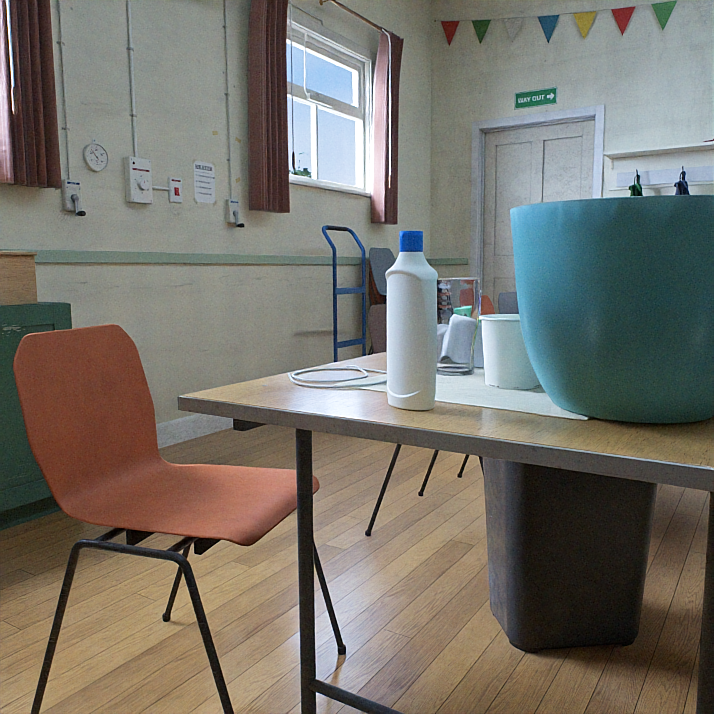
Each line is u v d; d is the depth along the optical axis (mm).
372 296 4766
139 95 3151
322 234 4463
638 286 656
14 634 1643
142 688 1427
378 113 4772
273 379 1040
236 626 1675
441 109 5622
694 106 4615
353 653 1554
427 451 3278
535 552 1499
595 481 1486
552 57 5089
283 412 813
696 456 599
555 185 5275
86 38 2897
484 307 3038
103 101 2989
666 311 654
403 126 5294
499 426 719
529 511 1484
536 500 1478
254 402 859
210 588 1877
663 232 637
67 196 2833
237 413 855
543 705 1363
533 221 726
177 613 1741
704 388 687
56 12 2772
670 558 2049
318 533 2266
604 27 4868
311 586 1027
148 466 1525
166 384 3403
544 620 1530
